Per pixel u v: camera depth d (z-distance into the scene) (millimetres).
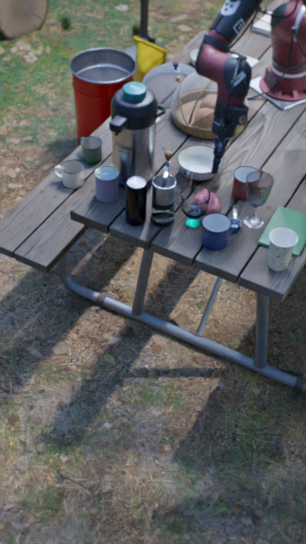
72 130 4003
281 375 2865
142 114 2291
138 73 4186
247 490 2569
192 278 3263
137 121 2301
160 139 2697
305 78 2873
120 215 2406
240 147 2675
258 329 2746
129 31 4687
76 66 3649
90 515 2494
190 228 2371
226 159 2624
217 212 2428
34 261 2694
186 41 4688
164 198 2290
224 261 2272
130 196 2286
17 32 4649
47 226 2823
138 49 4147
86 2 5017
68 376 2885
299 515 2513
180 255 2293
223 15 2281
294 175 2571
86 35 4711
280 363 2955
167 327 3020
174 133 2724
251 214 2425
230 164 2605
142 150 2388
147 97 2309
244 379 2894
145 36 4470
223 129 2233
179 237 2341
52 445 2675
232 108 2231
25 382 2860
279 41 2735
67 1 5022
